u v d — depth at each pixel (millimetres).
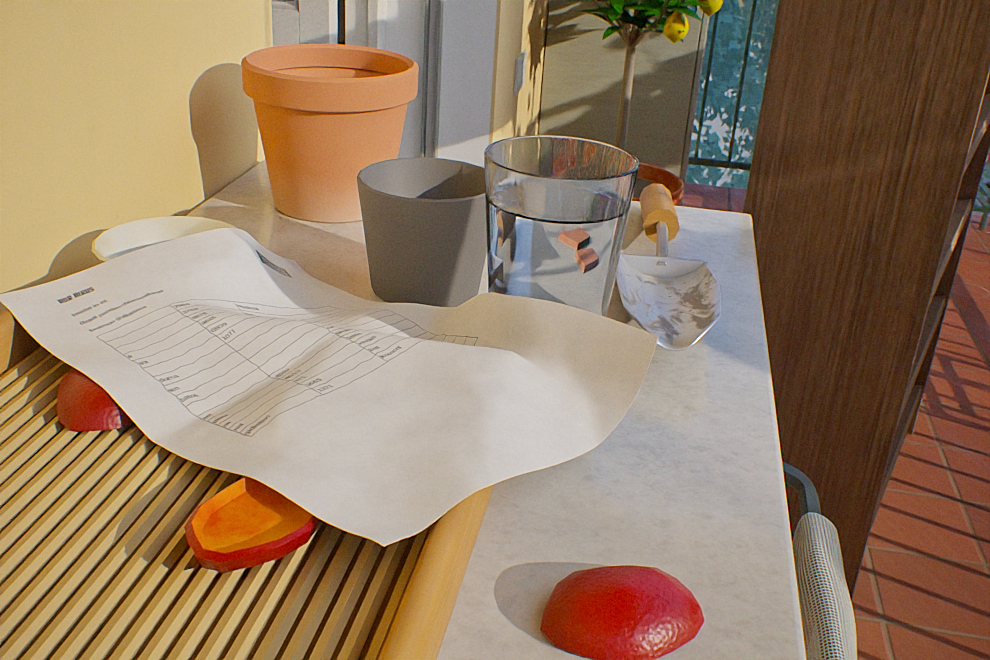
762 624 410
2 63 558
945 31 1318
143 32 700
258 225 774
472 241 641
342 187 772
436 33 2095
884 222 1437
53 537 410
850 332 1515
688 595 406
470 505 415
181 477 452
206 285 585
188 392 500
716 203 3558
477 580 423
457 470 431
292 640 368
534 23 2552
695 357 619
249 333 537
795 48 1411
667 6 2360
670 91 2777
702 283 679
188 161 792
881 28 1352
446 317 607
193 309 554
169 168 763
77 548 407
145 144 723
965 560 1824
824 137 1435
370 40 2062
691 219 846
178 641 365
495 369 510
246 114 889
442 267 640
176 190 779
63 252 640
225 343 530
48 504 433
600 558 441
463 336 578
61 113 618
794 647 399
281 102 733
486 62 2101
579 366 529
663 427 543
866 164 1421
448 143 2186
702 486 495
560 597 400
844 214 1459
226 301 583
